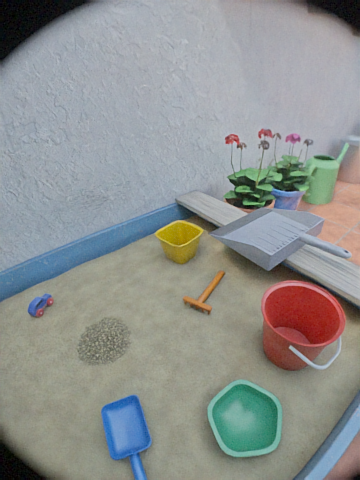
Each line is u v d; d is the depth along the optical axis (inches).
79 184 26.36
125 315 23.13
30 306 22.49
